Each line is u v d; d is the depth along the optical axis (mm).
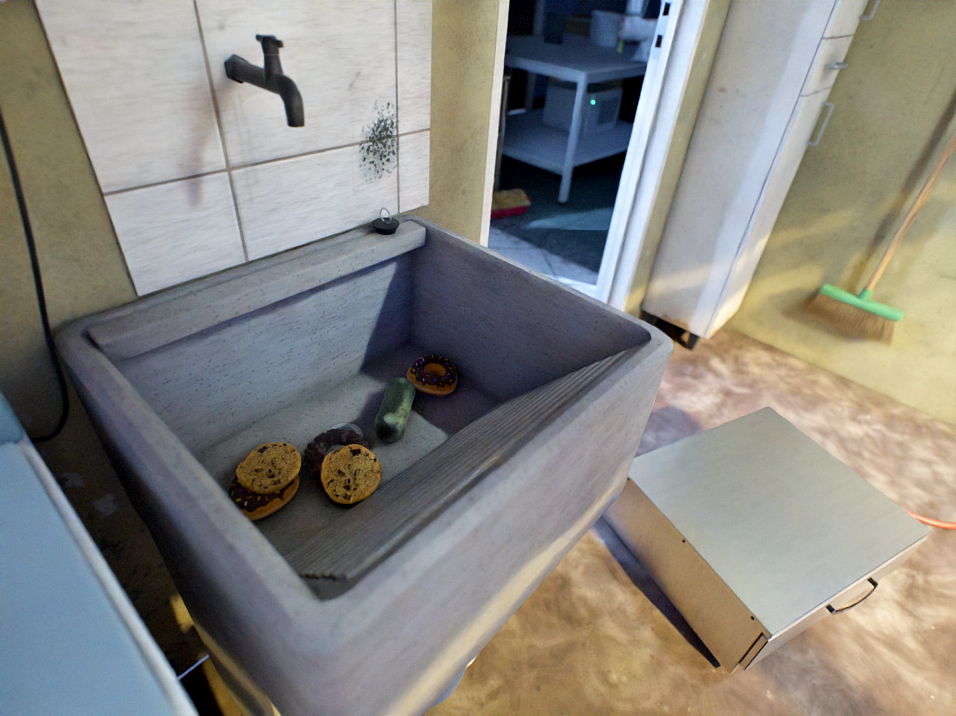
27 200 593
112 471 814
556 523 696
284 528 780
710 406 1975
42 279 636
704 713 1160
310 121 793
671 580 1312
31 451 532
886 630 1341
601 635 1277
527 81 5261
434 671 593
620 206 1960
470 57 974
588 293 2569
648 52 3423
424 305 1070
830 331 2151
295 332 909
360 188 914
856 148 1859
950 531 1602
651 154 1807
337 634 400
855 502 1357
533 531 635
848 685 1229
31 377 674
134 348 673
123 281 704
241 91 702
